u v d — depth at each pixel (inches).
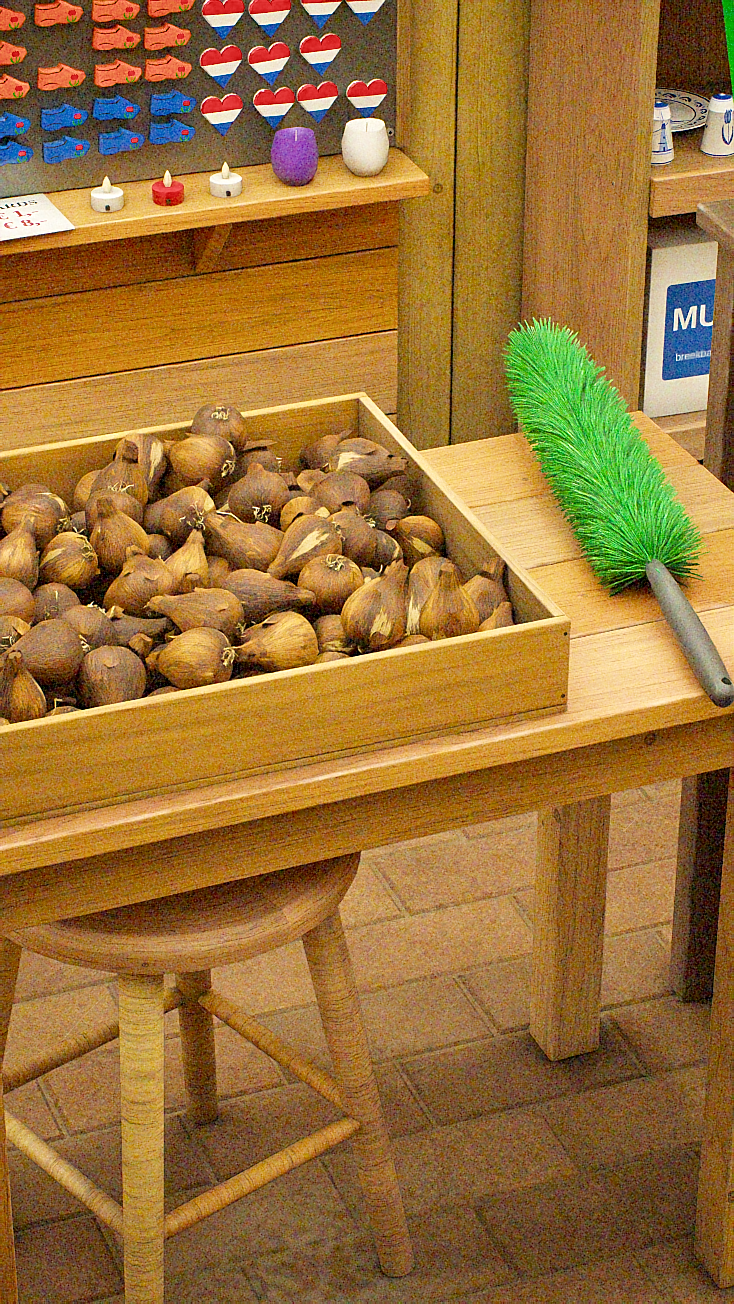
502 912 117.52
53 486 92.11
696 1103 107.39
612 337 137.57
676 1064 109.33
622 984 113.48
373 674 80.78
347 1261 100.13
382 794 84.08
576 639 87.37
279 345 142.85
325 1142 95.28
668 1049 110.09
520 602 84.80
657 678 85.47
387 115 139.40
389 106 139.22
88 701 80.30
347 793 81.50
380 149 136.09
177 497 87.35
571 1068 109.08
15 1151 105.16
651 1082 108.43
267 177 136.98
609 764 86.81
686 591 89.87
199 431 91.53
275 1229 101.50
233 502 88.63
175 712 78.98
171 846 82.08
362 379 145.41
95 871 81.49
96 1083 108.24
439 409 149.00
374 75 138.18
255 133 137.40
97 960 86.67
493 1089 108.03
